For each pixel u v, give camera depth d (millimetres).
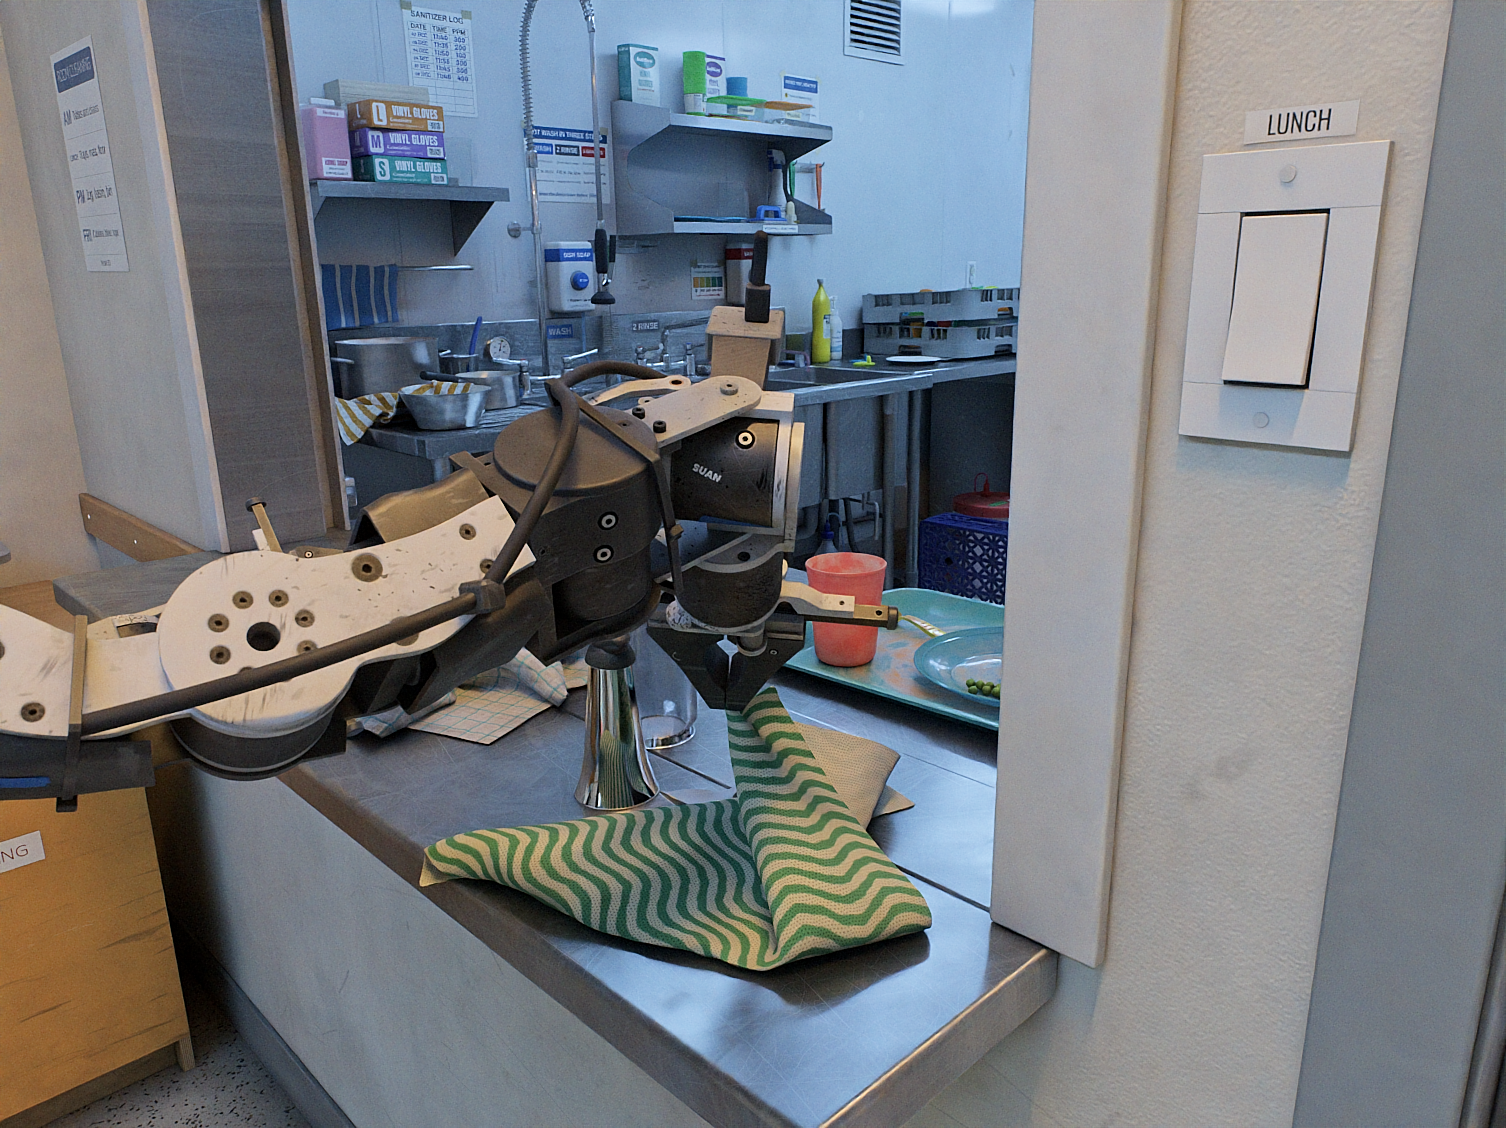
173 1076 1794
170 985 1741
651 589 473
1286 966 500
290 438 1453
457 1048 1225
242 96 1336
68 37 1491
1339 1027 475
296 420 1454
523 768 800
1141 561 511
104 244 1559
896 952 580
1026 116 4822
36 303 1822
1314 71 419
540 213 3233
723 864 646
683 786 768
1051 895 570
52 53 1557
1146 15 446
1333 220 419
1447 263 390
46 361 1847
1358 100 409
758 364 515
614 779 737
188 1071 1805
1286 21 422
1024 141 4845
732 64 3629
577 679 949
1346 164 412
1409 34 394
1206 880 520
